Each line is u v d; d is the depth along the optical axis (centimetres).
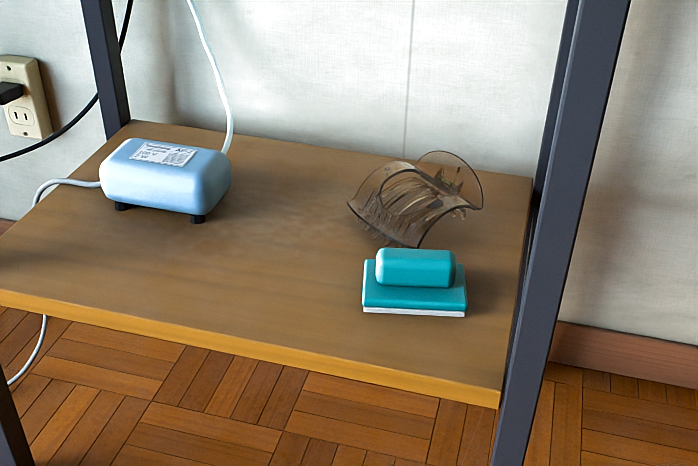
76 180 70.0
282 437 79.8
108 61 76.0
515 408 50.8
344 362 52.8
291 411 82.8
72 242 63.3
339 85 77.5
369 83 76.5
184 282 59.3
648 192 75.2
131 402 83.4
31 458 74.1
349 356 53.0
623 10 35.0
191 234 64.5
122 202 66.8
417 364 52.4
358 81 76.7
